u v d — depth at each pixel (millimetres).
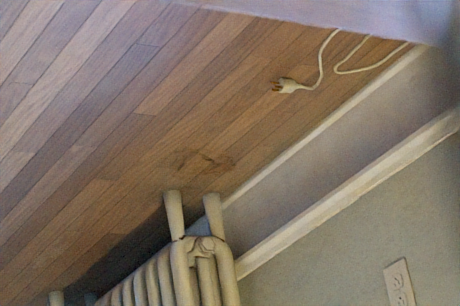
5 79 2181
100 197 2744
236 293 2728
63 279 3211
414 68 2318
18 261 3035
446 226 2222
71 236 2936
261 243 2718
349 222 2474
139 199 2791
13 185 2609
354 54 2304
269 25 2153
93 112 2354
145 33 2111
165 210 2878
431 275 2246
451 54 58
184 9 2058
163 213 2893
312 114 2519
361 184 2434
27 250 2976
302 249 2609
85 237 2957
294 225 2616
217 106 2415
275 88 2343
